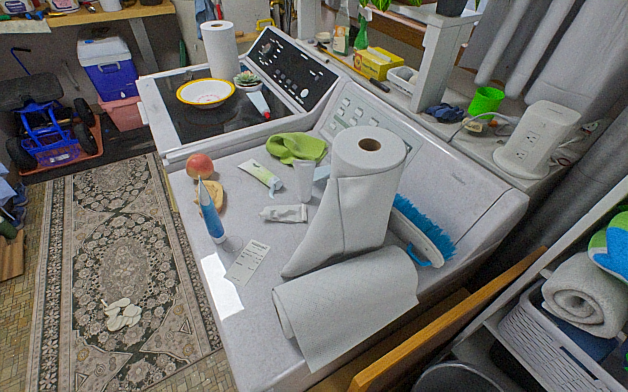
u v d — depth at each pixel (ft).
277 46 4.407
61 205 6.638
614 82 2.363
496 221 2.074
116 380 4.252
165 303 5.074
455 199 2.301
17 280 5.351
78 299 5.102
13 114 8.272
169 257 5.724
